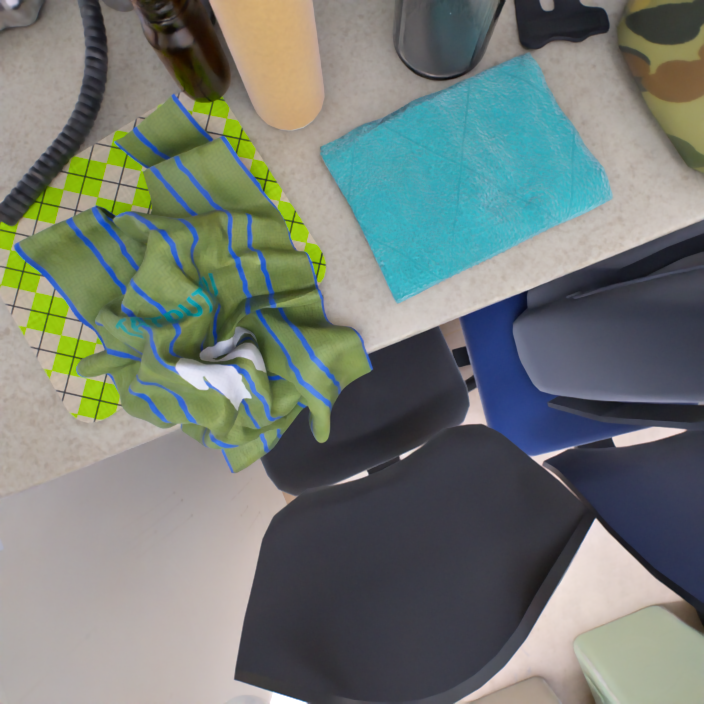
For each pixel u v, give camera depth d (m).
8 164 0.342
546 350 0.689
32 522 0.374
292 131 0.341
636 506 0.489
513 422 0.823
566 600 1.186
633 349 0.488
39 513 0.385
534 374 0.774
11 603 0.329
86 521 0.435
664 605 1.183
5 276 0.333
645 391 0.501
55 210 0.336
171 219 0.263
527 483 0.456
